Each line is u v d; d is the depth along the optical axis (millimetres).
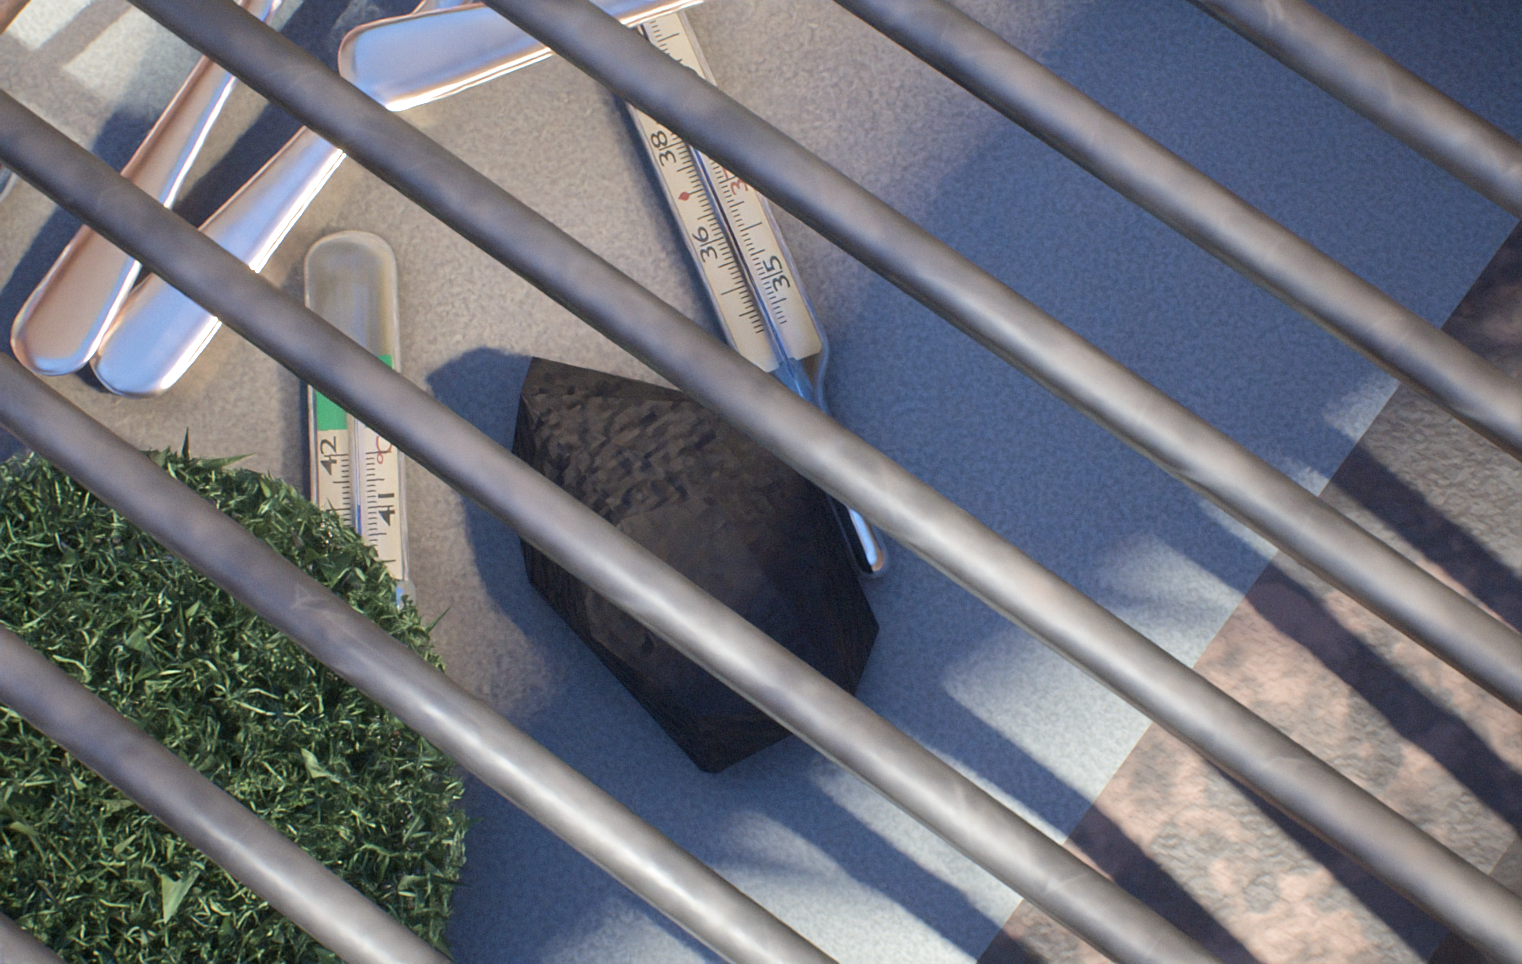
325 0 550
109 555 488
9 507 488
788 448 362
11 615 486
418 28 511
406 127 373
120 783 353
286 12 550
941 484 527
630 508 501
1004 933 507
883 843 511
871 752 352
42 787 487
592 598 501
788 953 346
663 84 373
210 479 494
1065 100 372
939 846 511
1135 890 503
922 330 534
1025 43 547
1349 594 360
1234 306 534
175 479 362
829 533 515
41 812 486
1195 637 520
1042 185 540
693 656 358
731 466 504
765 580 501
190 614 486
